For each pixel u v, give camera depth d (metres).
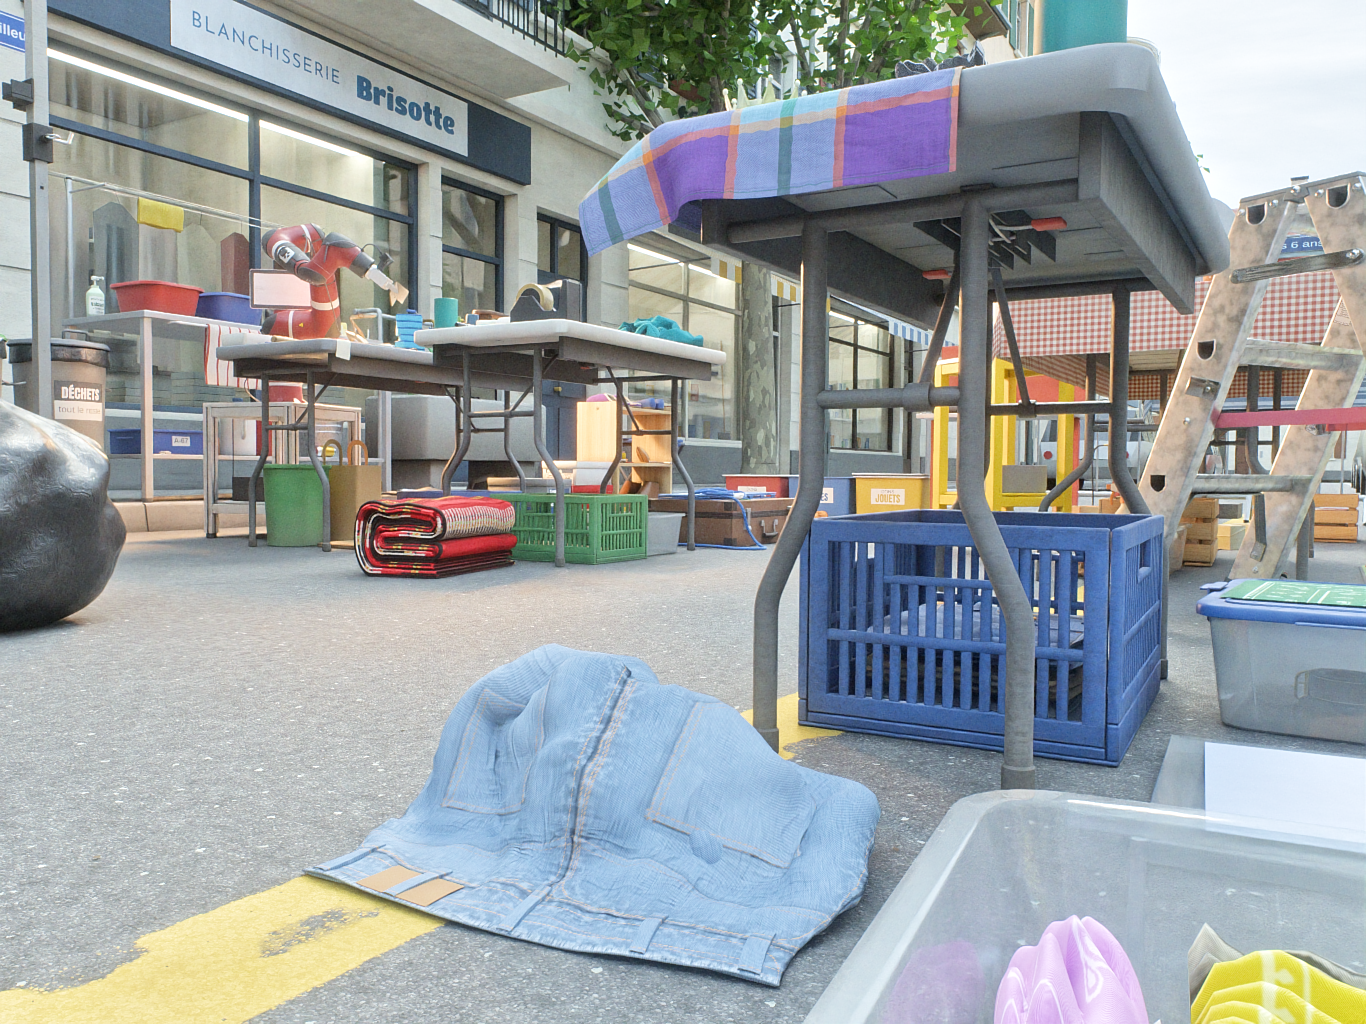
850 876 0.689
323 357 3.918
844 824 0.734
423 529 2.817
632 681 0.813
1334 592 1.313
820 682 1.200
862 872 0.700
